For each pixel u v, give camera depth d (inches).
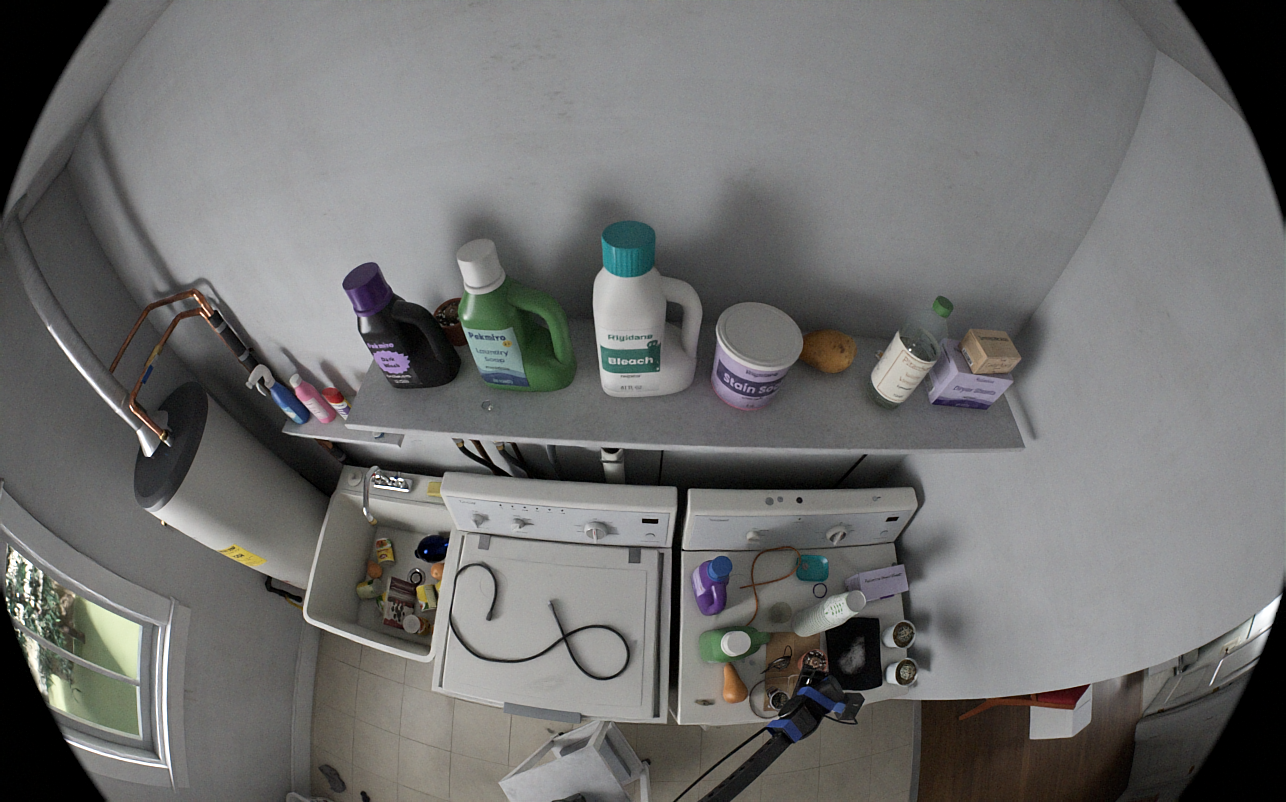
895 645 36.61
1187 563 7.06
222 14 6.70
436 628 42.38
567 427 26.12
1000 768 44.06
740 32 14.28
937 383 26.63
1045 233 19.46
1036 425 26.01
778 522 43.69
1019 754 44.47
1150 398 12.95
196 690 26.78
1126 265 14.16
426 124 18.22
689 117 18.54
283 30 10.32
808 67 15.30
